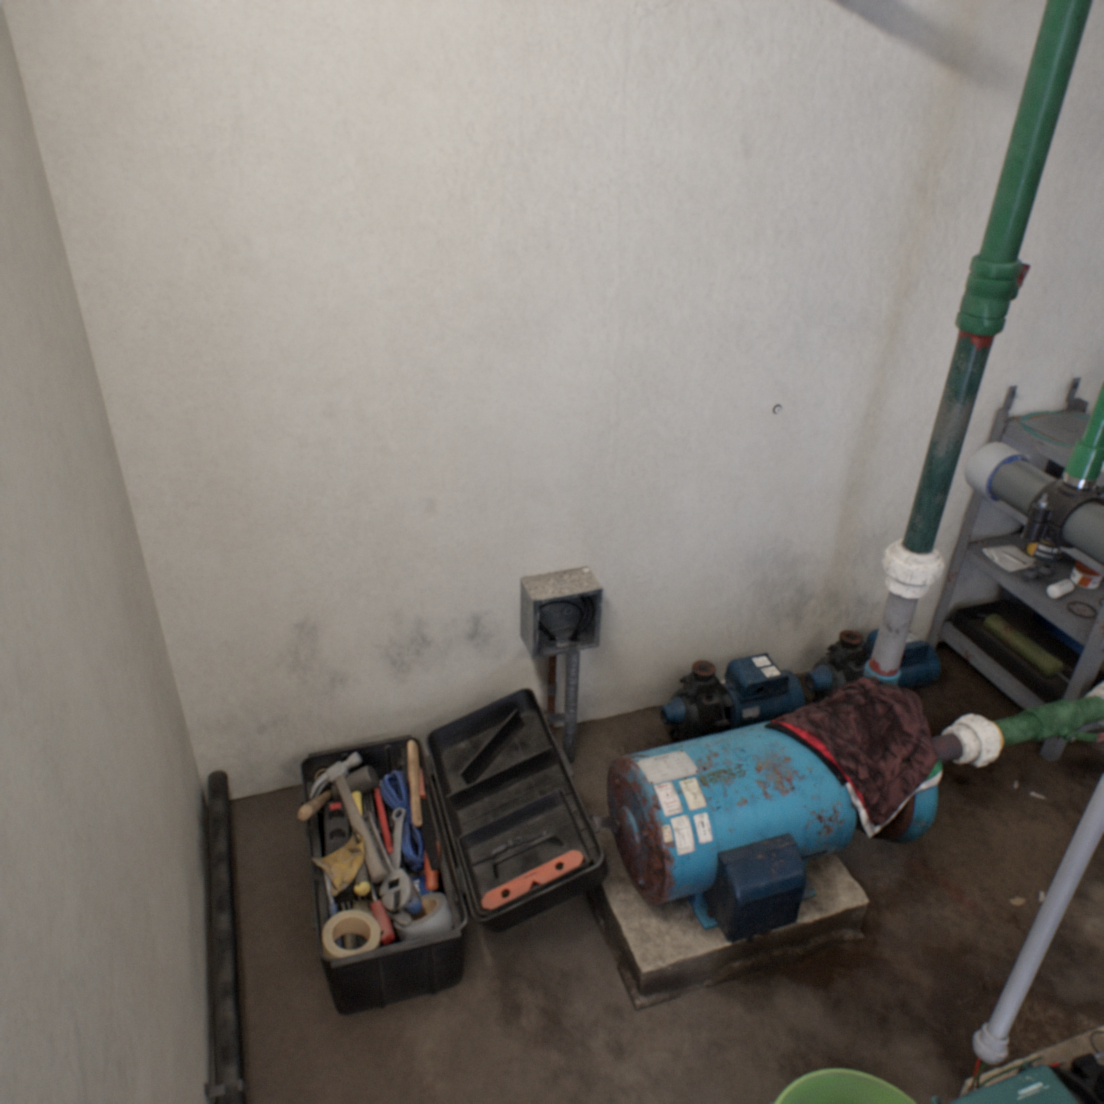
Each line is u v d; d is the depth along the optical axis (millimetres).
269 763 2276
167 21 1440
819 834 1855
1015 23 1914
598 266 1887
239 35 1481
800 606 2620
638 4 1654
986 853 2208
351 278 1736
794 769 1858
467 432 1984
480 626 2273
